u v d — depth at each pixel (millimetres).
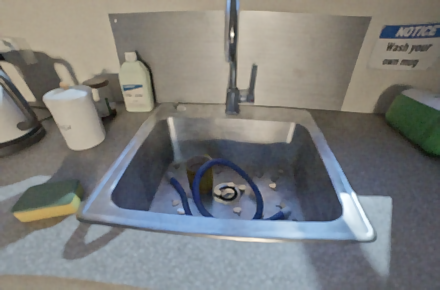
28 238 312
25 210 321
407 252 299
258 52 635
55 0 583
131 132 587
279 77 678
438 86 647
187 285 265
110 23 607
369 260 289
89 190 401
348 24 563
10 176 429
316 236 321
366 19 552
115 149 519
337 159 493
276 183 666
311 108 735
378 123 654
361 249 304
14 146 495
